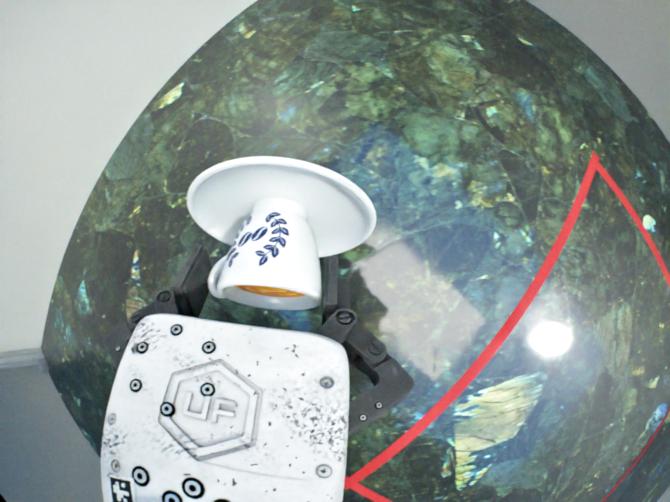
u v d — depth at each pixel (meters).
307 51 0.327
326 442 0.080
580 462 0.209
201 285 0.165
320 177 0.146
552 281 0.257
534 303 0.258
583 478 0.199
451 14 0.307
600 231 0.250
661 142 0.230
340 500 0.068
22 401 0.465
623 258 0.239
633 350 0.219
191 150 0.333
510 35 0.291
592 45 0.257
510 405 0.248
